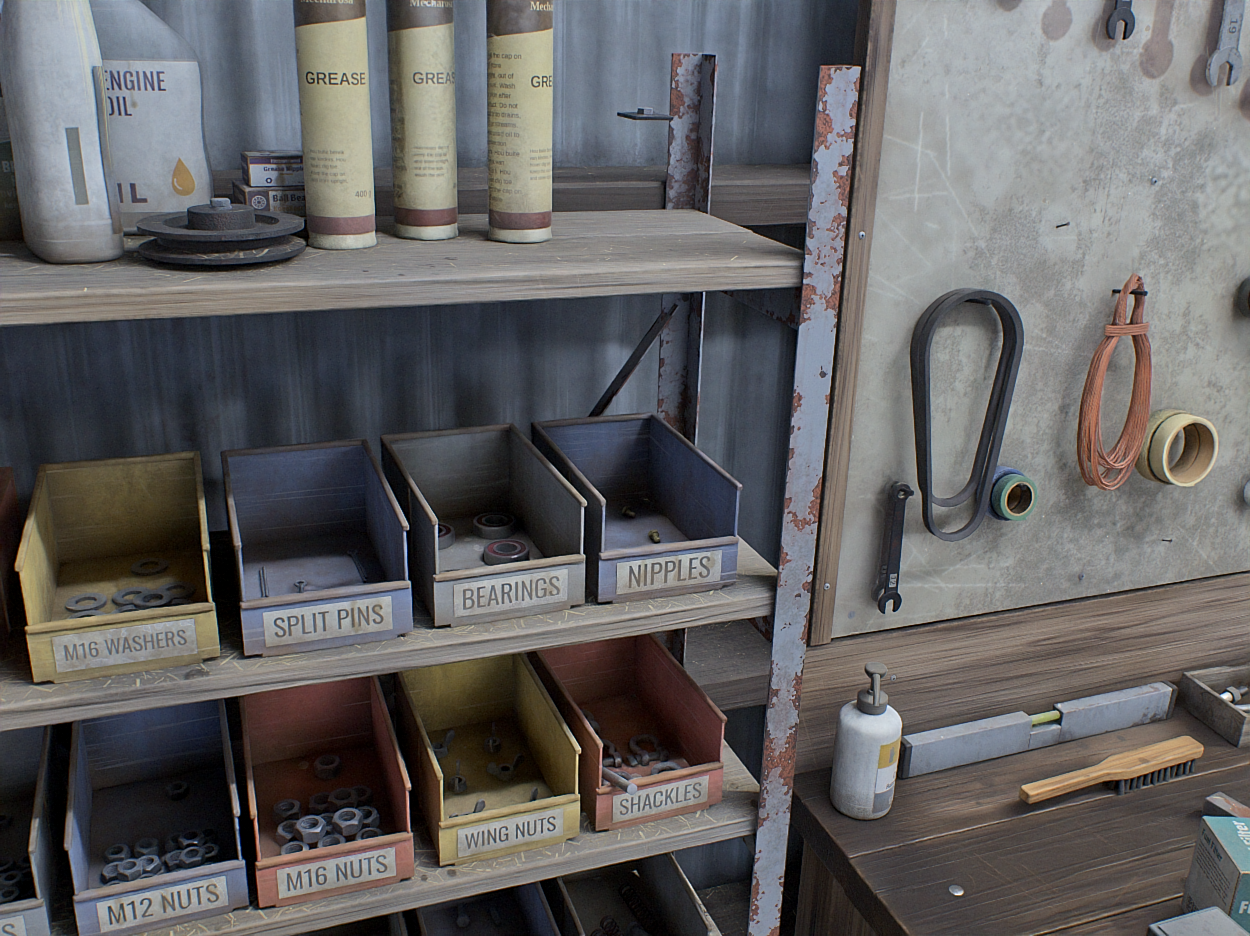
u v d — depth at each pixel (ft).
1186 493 5.248
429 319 4.378
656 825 3.721
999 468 4.783
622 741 4.114
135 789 3.778
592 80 4.311
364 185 3.082
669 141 3.906
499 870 3.504
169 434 4.227
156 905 3.205
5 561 3.176
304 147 3.043
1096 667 5.416
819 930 4.999
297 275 2.789
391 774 3.621
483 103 4.168
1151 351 4.892
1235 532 5.447
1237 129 4.651
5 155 3.008
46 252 2.801
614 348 4.664
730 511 3.476
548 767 3.840
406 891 3.410
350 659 3.091
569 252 3.173
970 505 4.837
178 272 2.780
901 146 4.161
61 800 3.682
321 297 2.746
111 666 2.948
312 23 2.906
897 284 4.351
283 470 3.628
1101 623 5.328
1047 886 4.390
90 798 3.678
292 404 4.300
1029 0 4.139
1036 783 4.781
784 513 3.387
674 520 3.906
